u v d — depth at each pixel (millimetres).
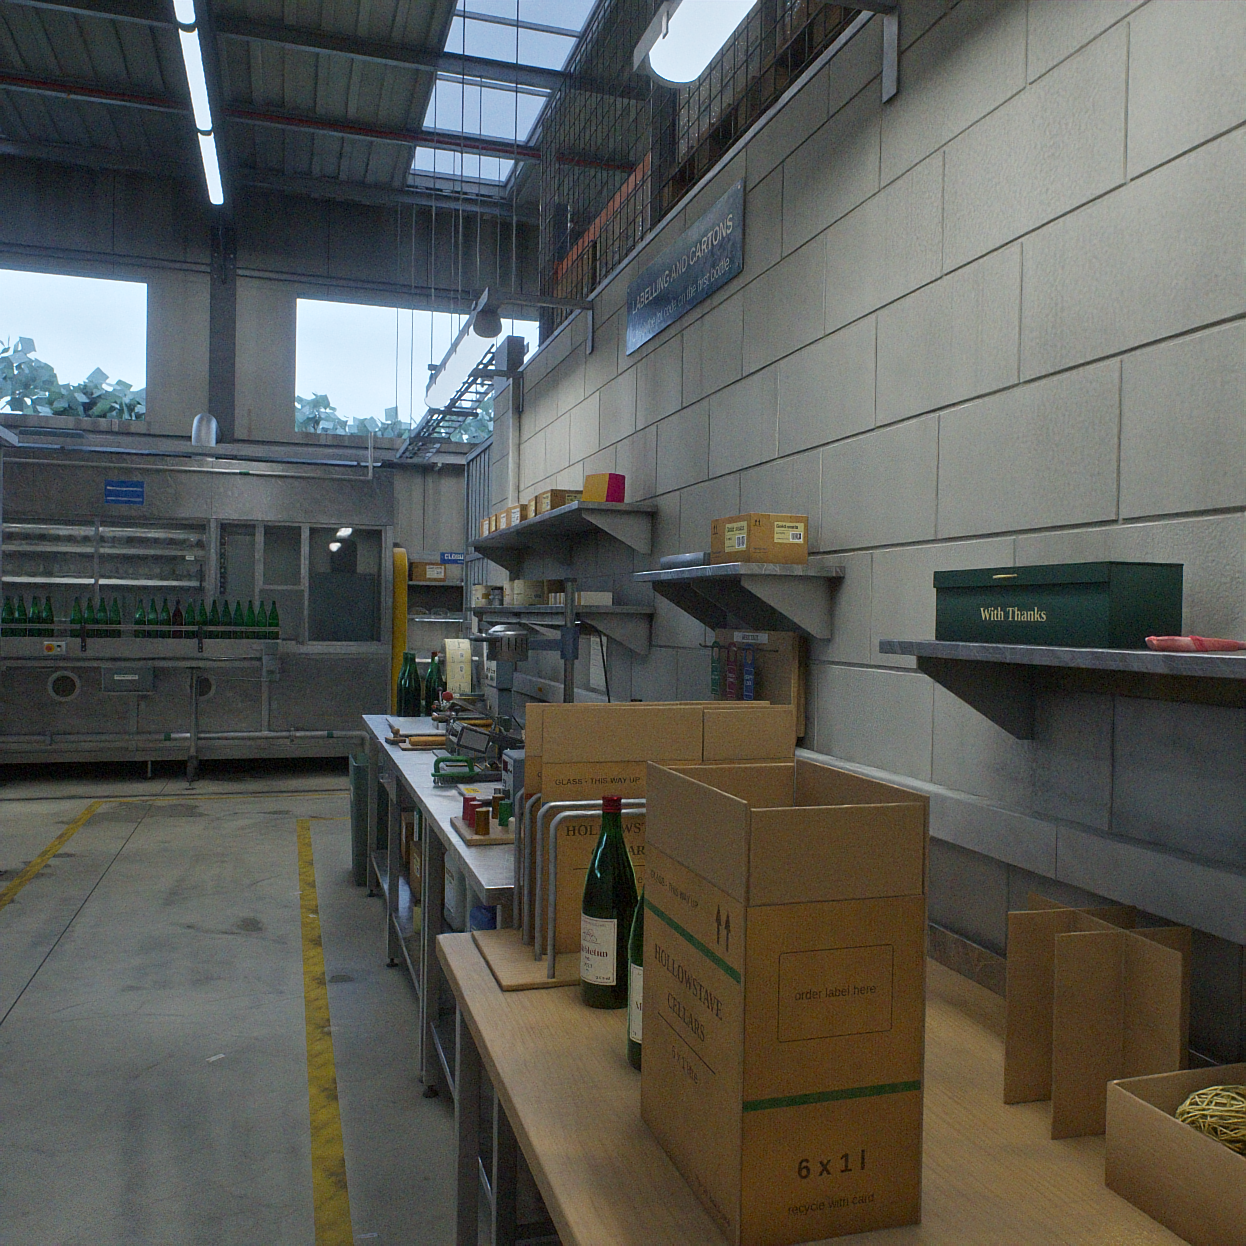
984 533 1827
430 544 11502
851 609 2253
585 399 4317
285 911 5050
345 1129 2936
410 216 11386
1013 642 1467
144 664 8445
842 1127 1043
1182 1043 1289
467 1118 1959
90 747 8658
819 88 2421
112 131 9629
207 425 9947
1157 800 1457
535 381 5182
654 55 2033
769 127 2673
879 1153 1056
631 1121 1276
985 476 1826
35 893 5289
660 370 3435
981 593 1536
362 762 5922
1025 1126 1281
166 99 8550
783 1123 1025
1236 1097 1115
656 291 3461
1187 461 1416
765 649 2545
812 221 2445
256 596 9027
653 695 3458
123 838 6582
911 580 2038
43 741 8460
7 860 5963
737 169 2862
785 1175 1026
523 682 5101
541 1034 1536
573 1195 1111
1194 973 1394
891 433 2113
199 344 10800
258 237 10947
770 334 2651
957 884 1886
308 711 9145
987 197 1831
